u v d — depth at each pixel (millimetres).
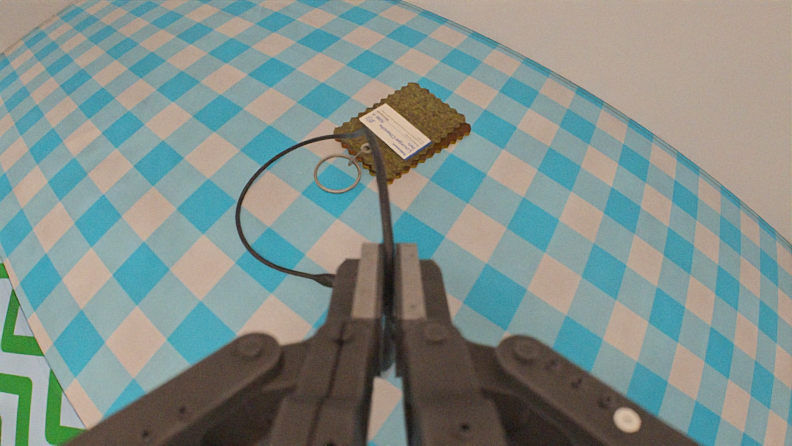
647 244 260
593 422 50
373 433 182
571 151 302
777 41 184
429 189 267
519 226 257
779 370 205
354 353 67
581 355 212
